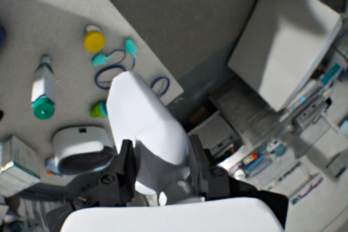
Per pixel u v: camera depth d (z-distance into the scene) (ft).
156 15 4.035
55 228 0.241
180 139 0.509
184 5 4.138
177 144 0.499
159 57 5.118
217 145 6.984
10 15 0.739
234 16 5.127
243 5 4.897
